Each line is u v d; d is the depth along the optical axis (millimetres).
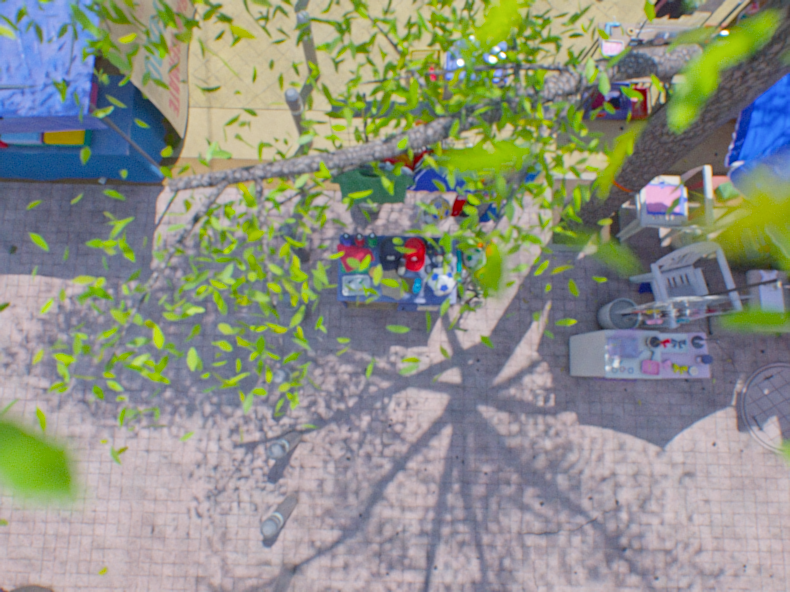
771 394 4834
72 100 3234
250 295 1785
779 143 2687
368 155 1754
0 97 3289
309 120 1689
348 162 1752
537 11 5390
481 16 5375
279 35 5322
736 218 144
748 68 2284
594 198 4369
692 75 475
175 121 4825
